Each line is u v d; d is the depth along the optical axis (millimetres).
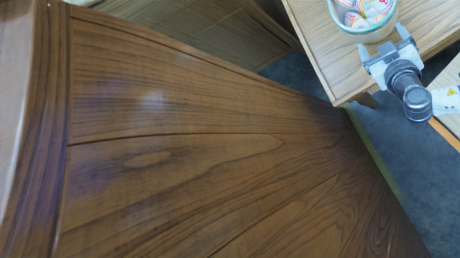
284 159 491
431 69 1539
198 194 264
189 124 308
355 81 777
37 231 168
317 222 455
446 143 1370
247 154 388
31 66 201
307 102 873
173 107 298
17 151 176
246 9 926
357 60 803
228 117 398
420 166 1325
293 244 358
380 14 747
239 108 446
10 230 162
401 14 861
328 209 528
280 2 1413
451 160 1333
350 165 896
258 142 440
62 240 174
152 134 254
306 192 492
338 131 1030
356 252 519
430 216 1221
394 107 1456
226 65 486
